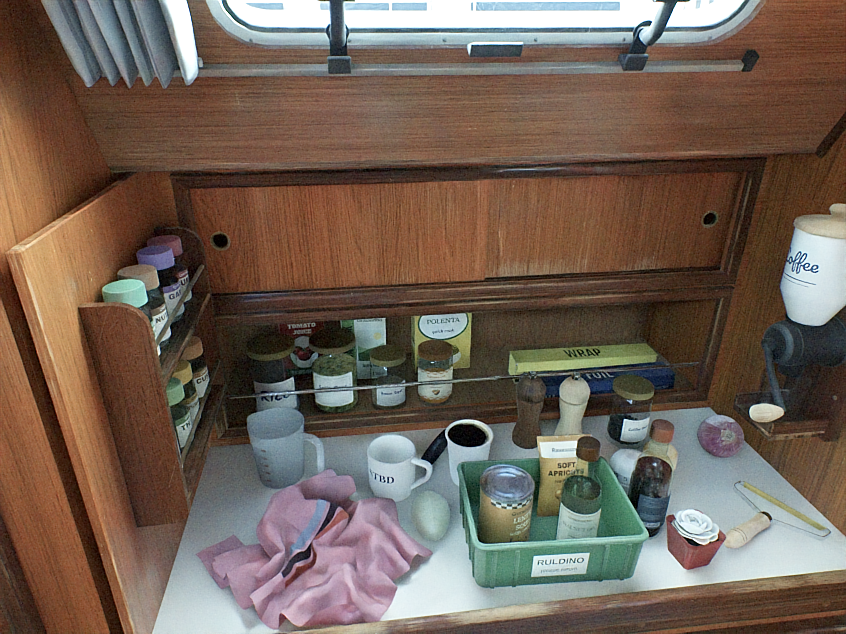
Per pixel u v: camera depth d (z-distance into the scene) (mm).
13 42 561
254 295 967
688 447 1079
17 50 567
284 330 1206
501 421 1143
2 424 565
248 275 969
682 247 1064
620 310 1410
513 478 838
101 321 596
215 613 768
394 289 989
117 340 606
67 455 615
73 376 569
